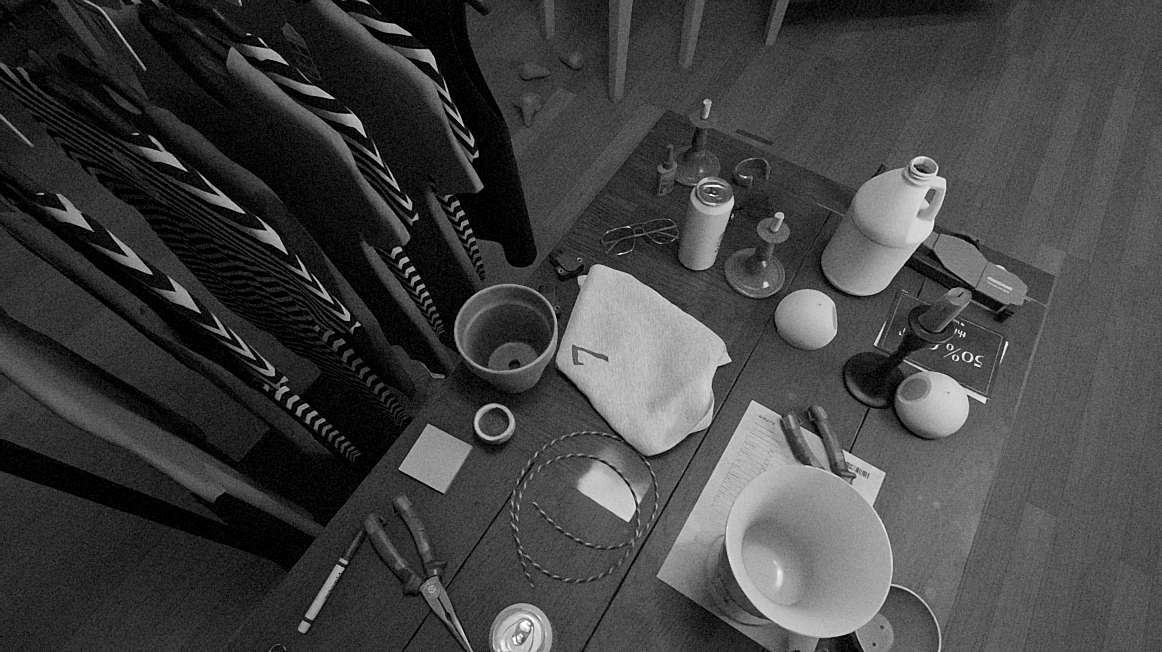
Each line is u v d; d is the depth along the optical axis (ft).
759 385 3.027
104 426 1.873
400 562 2.548
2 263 6.557
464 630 2.463
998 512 5.308
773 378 3.045
